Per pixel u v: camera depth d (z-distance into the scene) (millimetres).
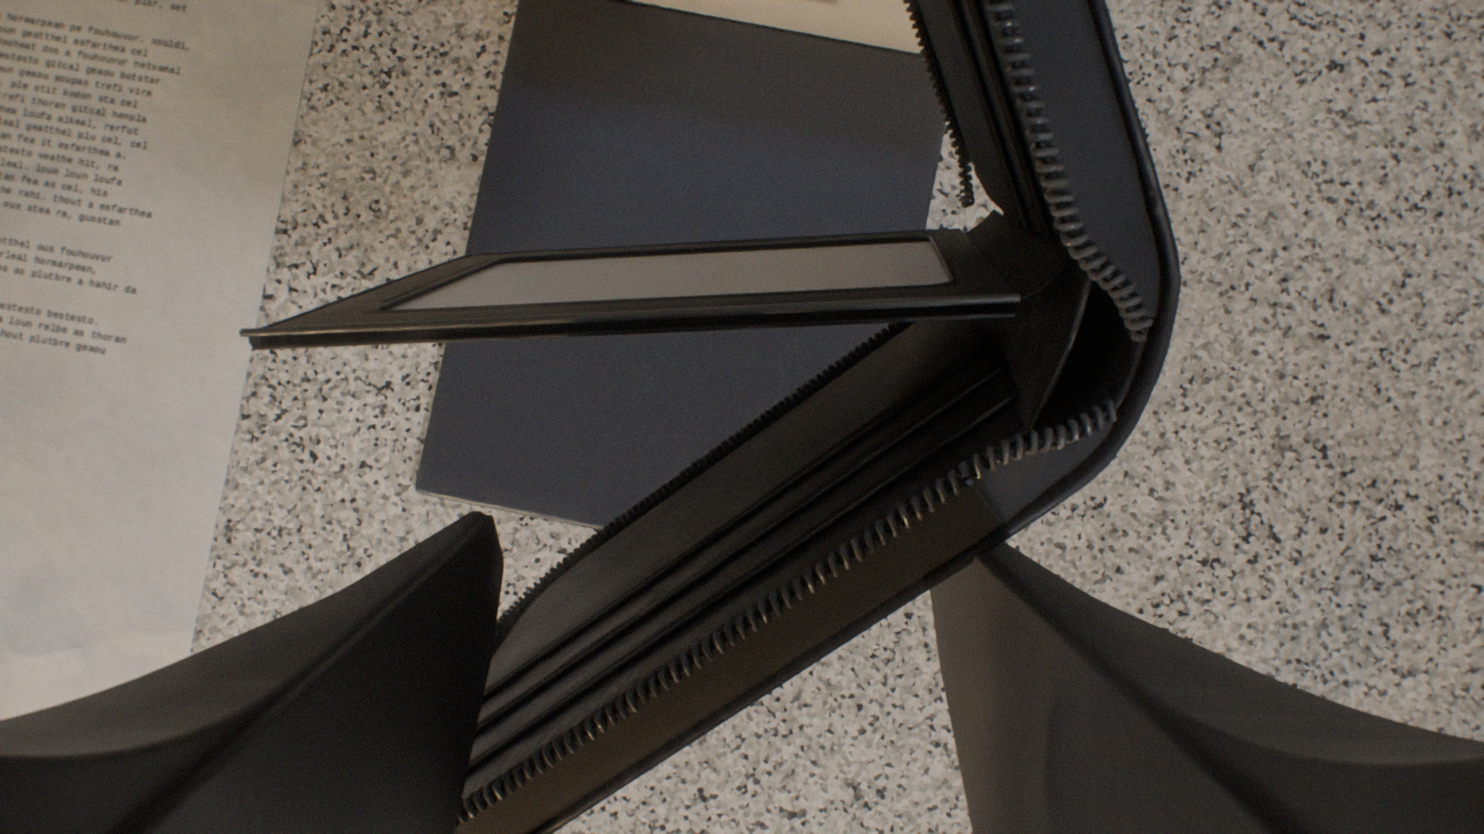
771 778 362
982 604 122
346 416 373
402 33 381
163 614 371
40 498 374
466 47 380
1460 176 367
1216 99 371
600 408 365
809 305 133
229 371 375
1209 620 361
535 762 131
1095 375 134
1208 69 372
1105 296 138
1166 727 78
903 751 361
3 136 382
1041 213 147
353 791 96
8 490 375
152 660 370
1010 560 120
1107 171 113
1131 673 87
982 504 122
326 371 374
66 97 383
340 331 141
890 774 361
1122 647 93
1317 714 78
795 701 363
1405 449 362
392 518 371
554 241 369
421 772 115
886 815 360
